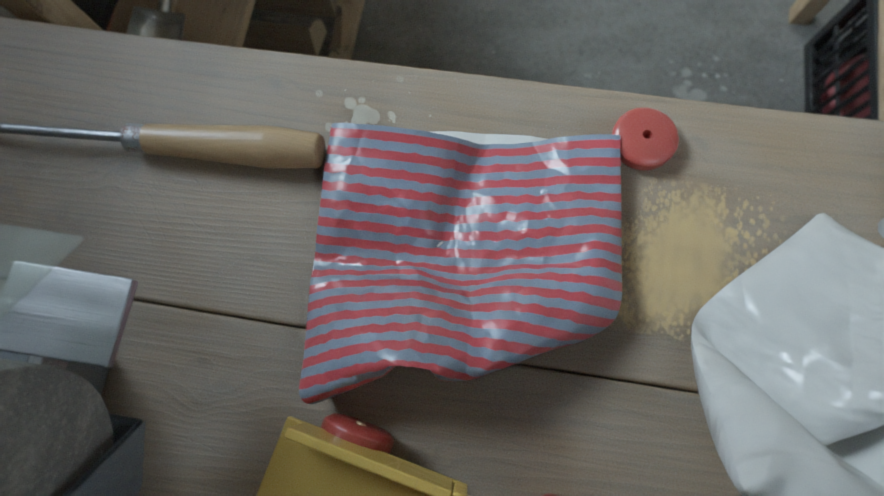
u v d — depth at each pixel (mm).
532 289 328
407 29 1451
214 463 345
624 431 336
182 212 388
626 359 346
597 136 366
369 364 302
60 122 412
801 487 228
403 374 352
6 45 431
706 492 325
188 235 384
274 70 413
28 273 251
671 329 349
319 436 287
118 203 393
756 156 375
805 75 1340
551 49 1413
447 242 369
